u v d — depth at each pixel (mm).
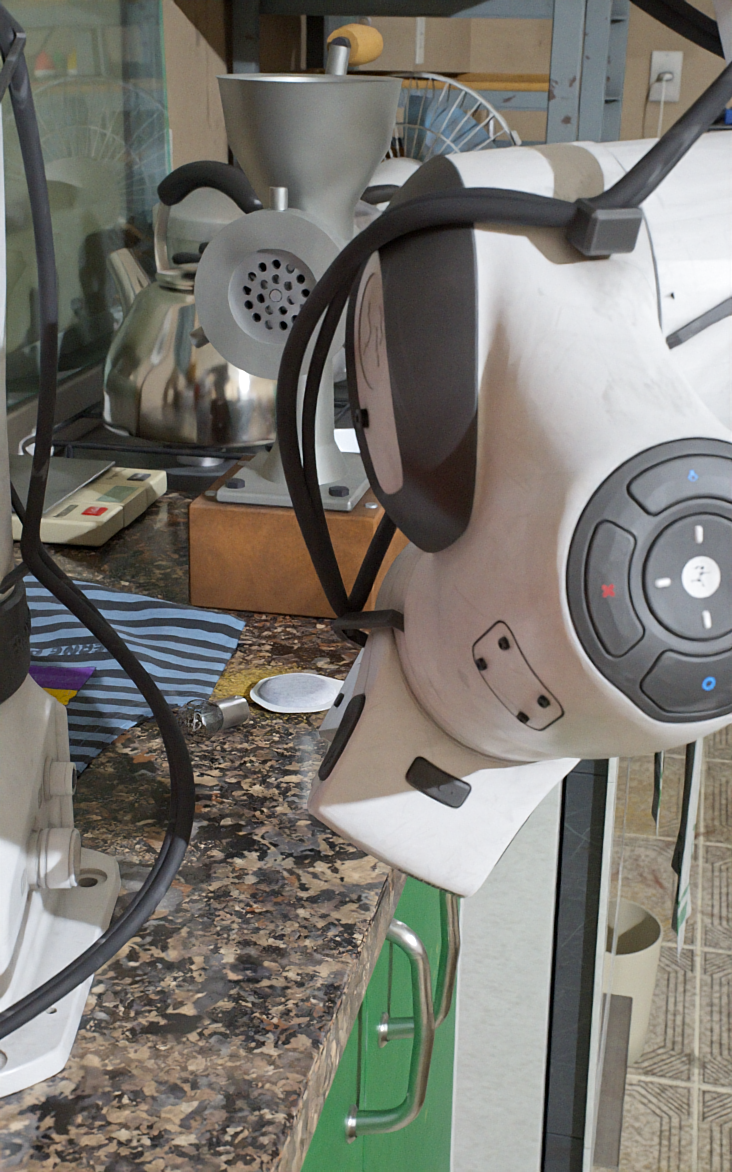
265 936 704
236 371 1396
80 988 649
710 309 463
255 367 1008
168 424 1404
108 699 934
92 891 717
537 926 1441
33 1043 614
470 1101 1509
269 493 1058
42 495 661
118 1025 641
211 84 2188
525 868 1426
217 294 999
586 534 414
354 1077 948
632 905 2185
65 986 581
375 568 578
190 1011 651
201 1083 608
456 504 461
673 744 447
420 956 895
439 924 1273
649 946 2165
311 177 1011
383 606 565
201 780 845
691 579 420
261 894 737
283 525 1056
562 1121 1513
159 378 1399
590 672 421
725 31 524
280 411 529
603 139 2563
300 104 983
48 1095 600
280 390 524
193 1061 620
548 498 424
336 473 1091
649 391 431
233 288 1002
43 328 622
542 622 425
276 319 1002
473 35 4364
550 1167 1531
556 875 1442
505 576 441
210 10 2159
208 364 1393
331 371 1086
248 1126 585
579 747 465
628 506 414
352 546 1051
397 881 780
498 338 449
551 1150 1525
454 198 451
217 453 1400
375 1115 934
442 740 549
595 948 1453
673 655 419
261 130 998
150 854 770
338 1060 665
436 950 1268
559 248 452
